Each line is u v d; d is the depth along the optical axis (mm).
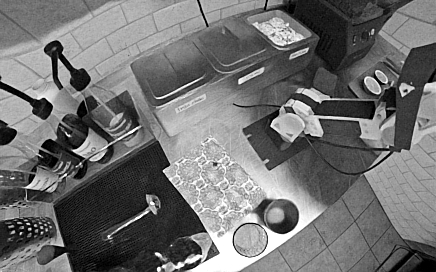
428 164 765
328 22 478
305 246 1175
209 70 418
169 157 494
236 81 451
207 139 507
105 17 390
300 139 482
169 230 418
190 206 438
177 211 436
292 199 446
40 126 487
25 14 298
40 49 346
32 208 439
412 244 1061
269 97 552
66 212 430
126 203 443
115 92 581
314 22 529
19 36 315
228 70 416
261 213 437
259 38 456
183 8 507
